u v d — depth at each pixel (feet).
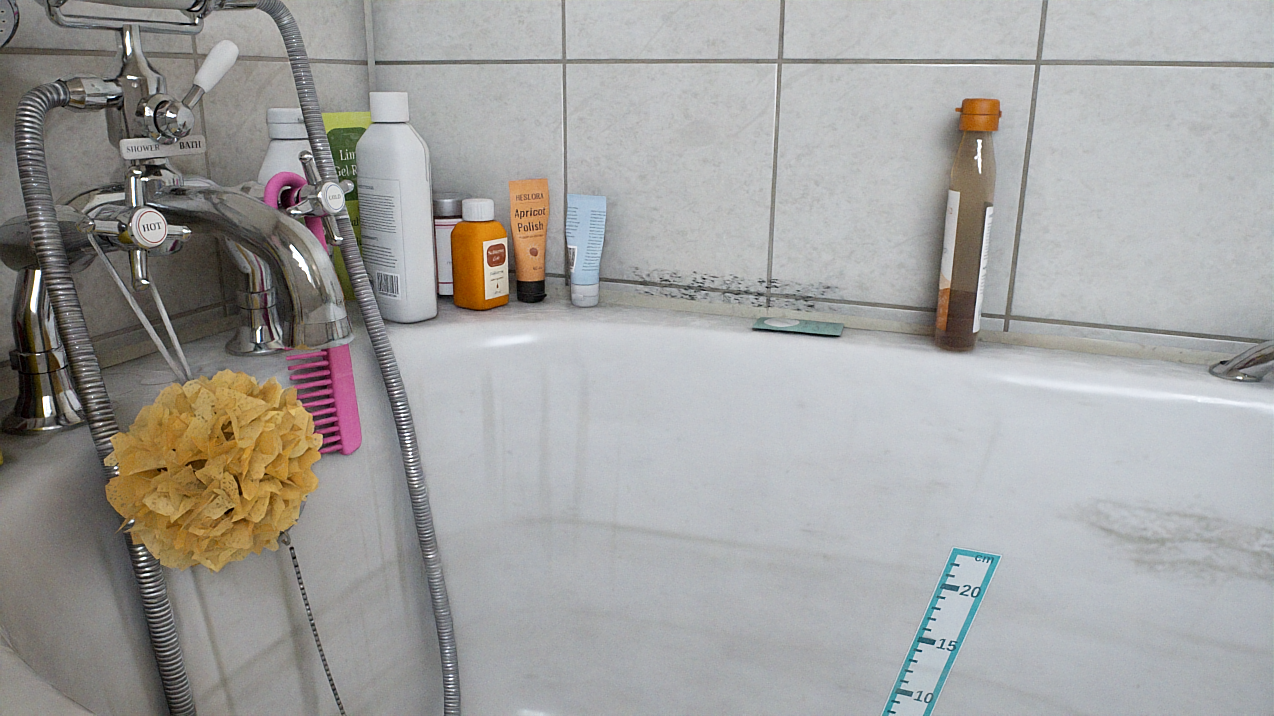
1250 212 2.172
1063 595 2.269
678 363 2.544
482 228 2.681
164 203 1.883
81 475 1.632
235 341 2.291
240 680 1.977
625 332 2.585
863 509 2.428
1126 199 2.267
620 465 2.627
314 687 2.195
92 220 1.552
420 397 2.503
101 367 2.160
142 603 1.712
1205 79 2.136
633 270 2.833
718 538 2.585
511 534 2.684
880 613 2.453
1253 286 2.210
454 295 2.771
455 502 2.607
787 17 2.463
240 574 1.976
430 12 2.866
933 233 2.467
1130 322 2.337
